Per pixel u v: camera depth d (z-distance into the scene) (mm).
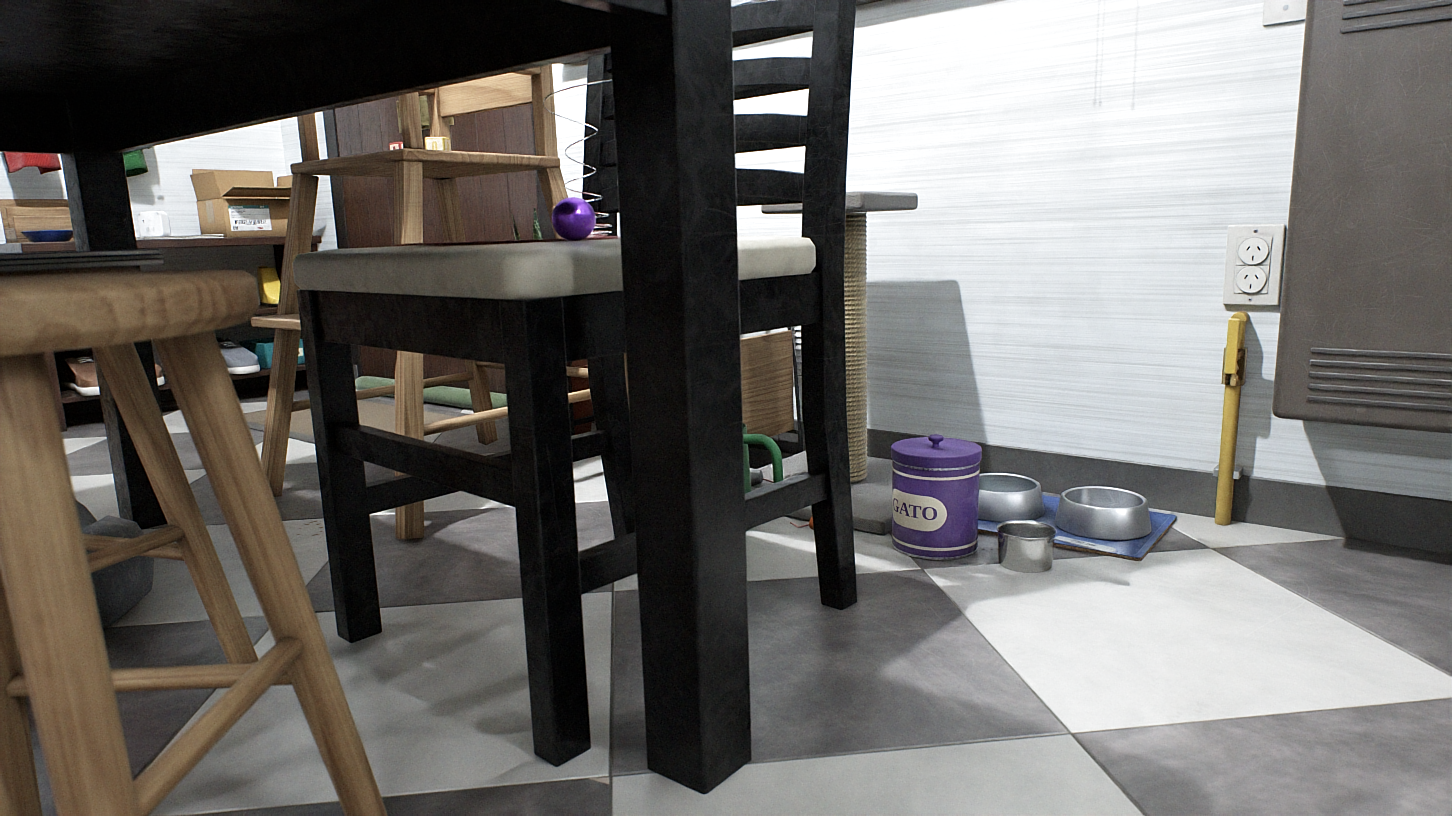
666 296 715
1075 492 1466
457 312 830
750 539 1429
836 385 1089
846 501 1131
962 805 761
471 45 876
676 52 670
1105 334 1524
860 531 1450
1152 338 1479
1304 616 1096
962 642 1056
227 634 968
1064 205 1530
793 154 1843
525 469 786
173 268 2863
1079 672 977
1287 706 897
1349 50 1124
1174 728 865
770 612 1155
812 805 767
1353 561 1262
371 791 718
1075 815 743
